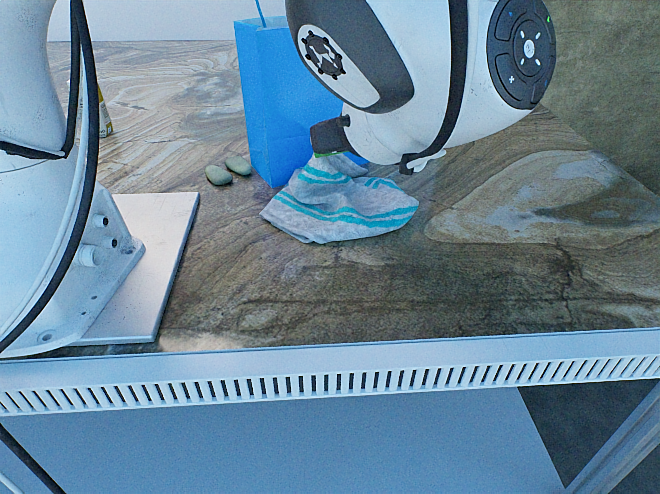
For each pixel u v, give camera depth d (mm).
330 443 970
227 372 402
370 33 256
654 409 622
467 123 280
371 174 695
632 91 1760
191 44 1340
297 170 637
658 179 2055
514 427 1002
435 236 565
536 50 257
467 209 616
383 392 431
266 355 417
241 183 670
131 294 463
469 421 1014
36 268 394
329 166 570
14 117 372
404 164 357
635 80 1731
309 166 574
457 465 933
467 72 204
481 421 1014
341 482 904
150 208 595
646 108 1810
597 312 460
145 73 1106
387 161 396
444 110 280
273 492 888
